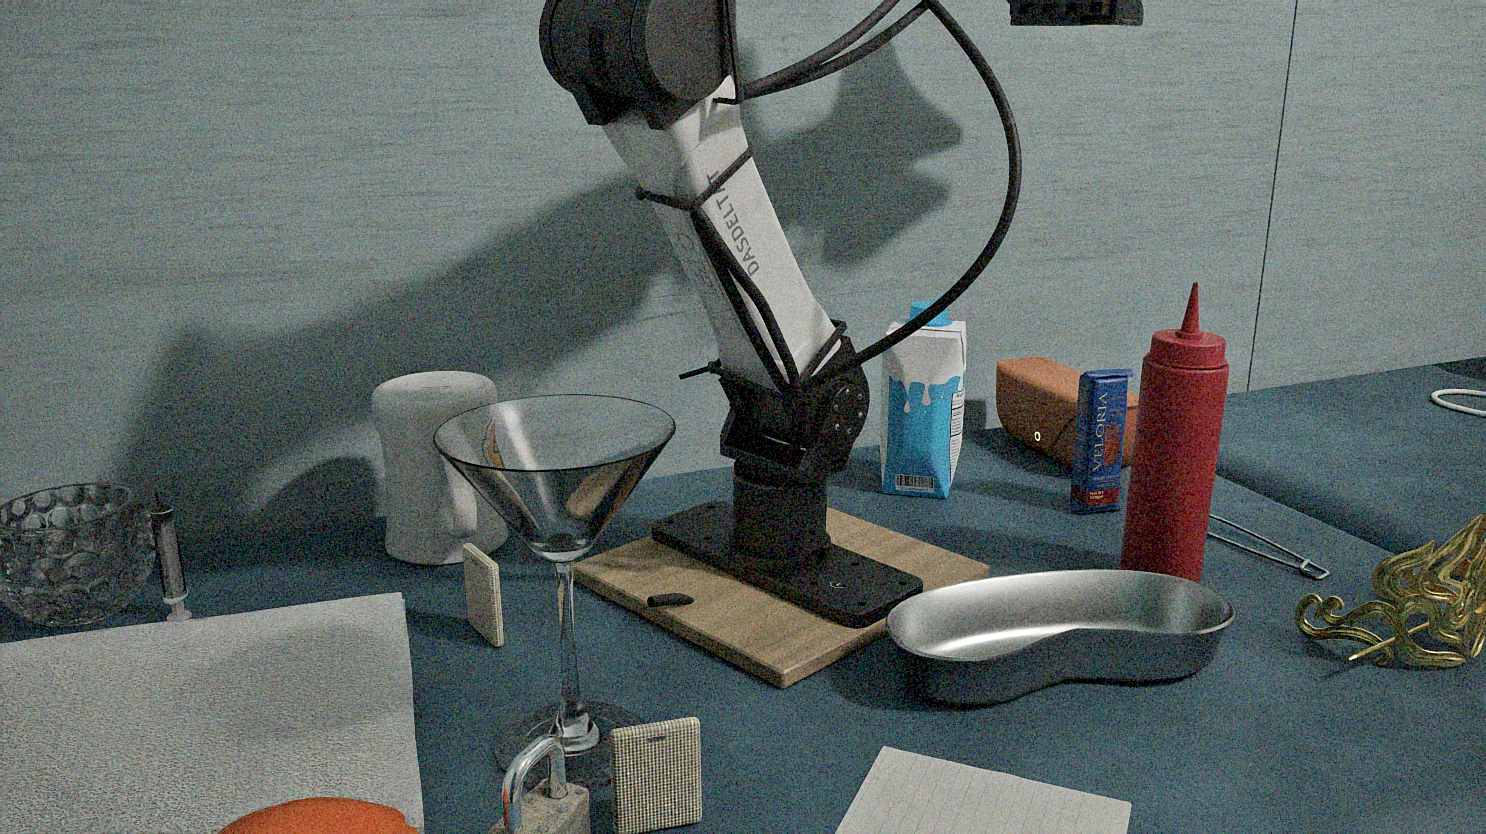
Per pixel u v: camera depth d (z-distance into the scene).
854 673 0.683
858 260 1.053
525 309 0.949
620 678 0.679
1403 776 0.583
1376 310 1.324
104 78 0.793
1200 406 0.734
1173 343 0.733
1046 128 1.090
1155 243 1.176
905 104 1.028
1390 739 0.615
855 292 1.061
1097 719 0.635
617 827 0.539
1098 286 1.164
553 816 0.497
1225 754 0.603
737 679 0.678
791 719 0.637
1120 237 1.158
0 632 0.733
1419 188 1.297
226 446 0.890
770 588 0.755
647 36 0.570
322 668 0.672
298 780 0.570
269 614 0.733
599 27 0.592
